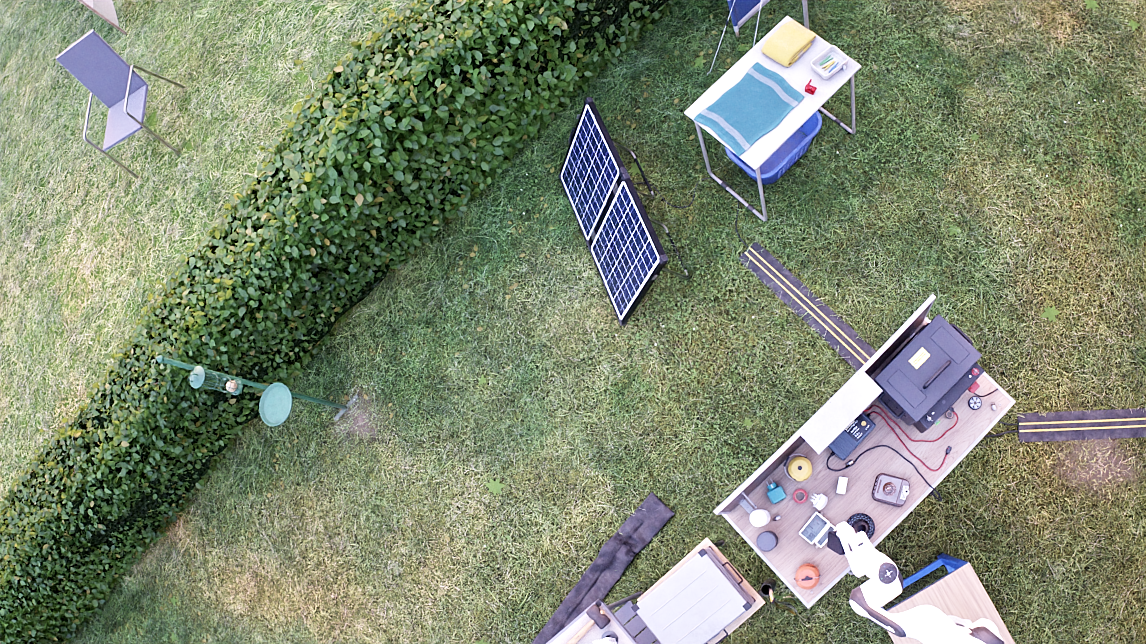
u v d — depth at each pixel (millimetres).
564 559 3562
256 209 3538
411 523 3874
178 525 4414
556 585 3540
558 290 3948
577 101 4198
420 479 3924
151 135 5596
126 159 5656
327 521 4045
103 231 5498
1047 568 2830
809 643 3073
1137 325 2938
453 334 4075
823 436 2314
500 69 3442
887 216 3472
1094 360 2969
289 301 3581
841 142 3645
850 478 2551
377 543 3916
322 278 3749
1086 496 2847
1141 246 3004
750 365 3509
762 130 3086
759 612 3193
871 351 3336
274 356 4034
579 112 4174
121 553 4145
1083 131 3231
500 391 3903
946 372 2316
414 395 4073
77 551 3868
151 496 4040
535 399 3827
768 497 2630
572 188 3970
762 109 3112
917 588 2990
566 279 3950
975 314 3210
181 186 5248
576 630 2745
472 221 4216
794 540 2559
